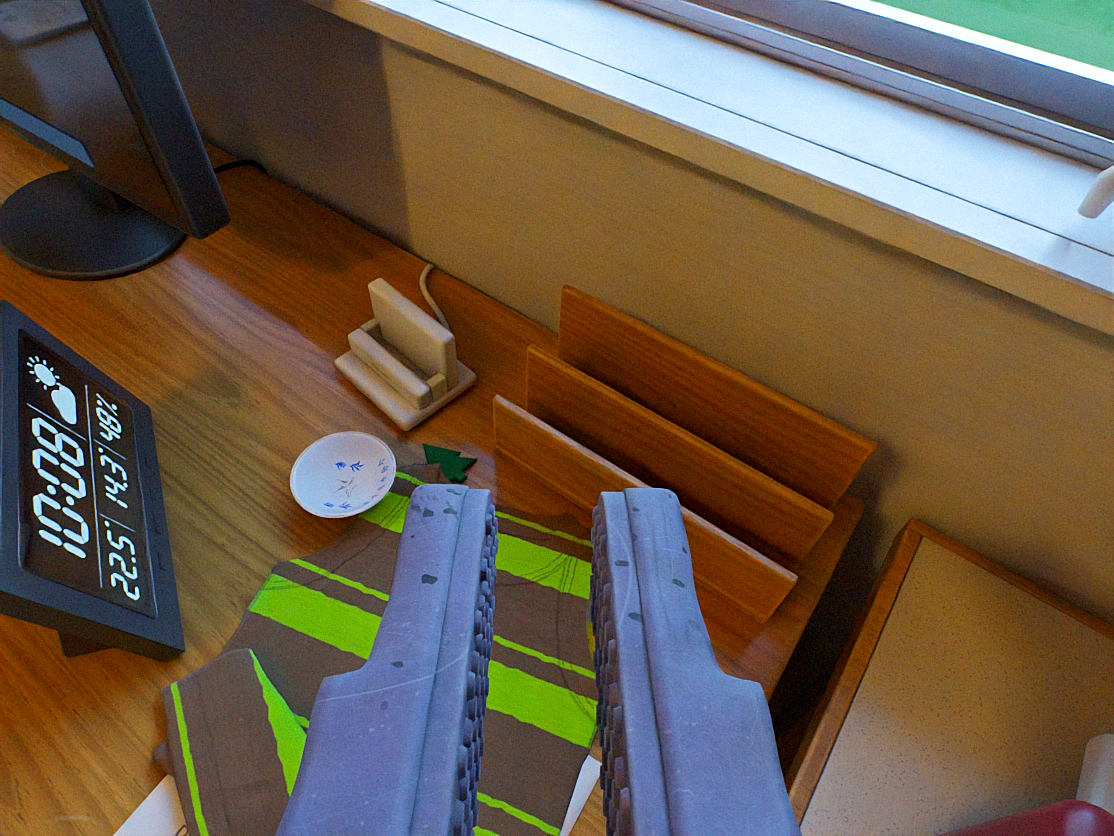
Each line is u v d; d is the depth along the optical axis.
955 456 0.483
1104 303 0.333
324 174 0.736
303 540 0.499
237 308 0.642
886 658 0.455
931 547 0.508
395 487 0.500
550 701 0.434
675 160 0.466
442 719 0.068
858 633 0.470
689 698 0.070
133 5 0.423
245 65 0.695
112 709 0.422
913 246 0.371
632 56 0.459
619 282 0.573
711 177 0.458
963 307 0.412
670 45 0.472
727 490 0.469
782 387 0.539
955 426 0.467
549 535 0.508
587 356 0.538
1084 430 0.415
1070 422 0.417
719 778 0.063
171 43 0.752
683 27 0.491
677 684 0.071
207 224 0.539
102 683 0.431
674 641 0.076
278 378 0.592
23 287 0.646
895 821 0.396
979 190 0.379
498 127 0.543
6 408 0.395
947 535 0.534
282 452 0.545
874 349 0.467
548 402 0.535
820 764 0.412
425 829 0.060
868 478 0.545
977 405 0.448
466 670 0.073
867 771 0.412
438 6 0.494
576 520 0.516
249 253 0.691
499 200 0.597
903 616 0.474
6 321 0.436
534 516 0.518
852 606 0.663
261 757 0.392
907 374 0.464
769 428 0.468
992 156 0.402
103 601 0.391
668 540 0.089
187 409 0.567
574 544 0.502
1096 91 0.405
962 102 0.419
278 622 0.457
